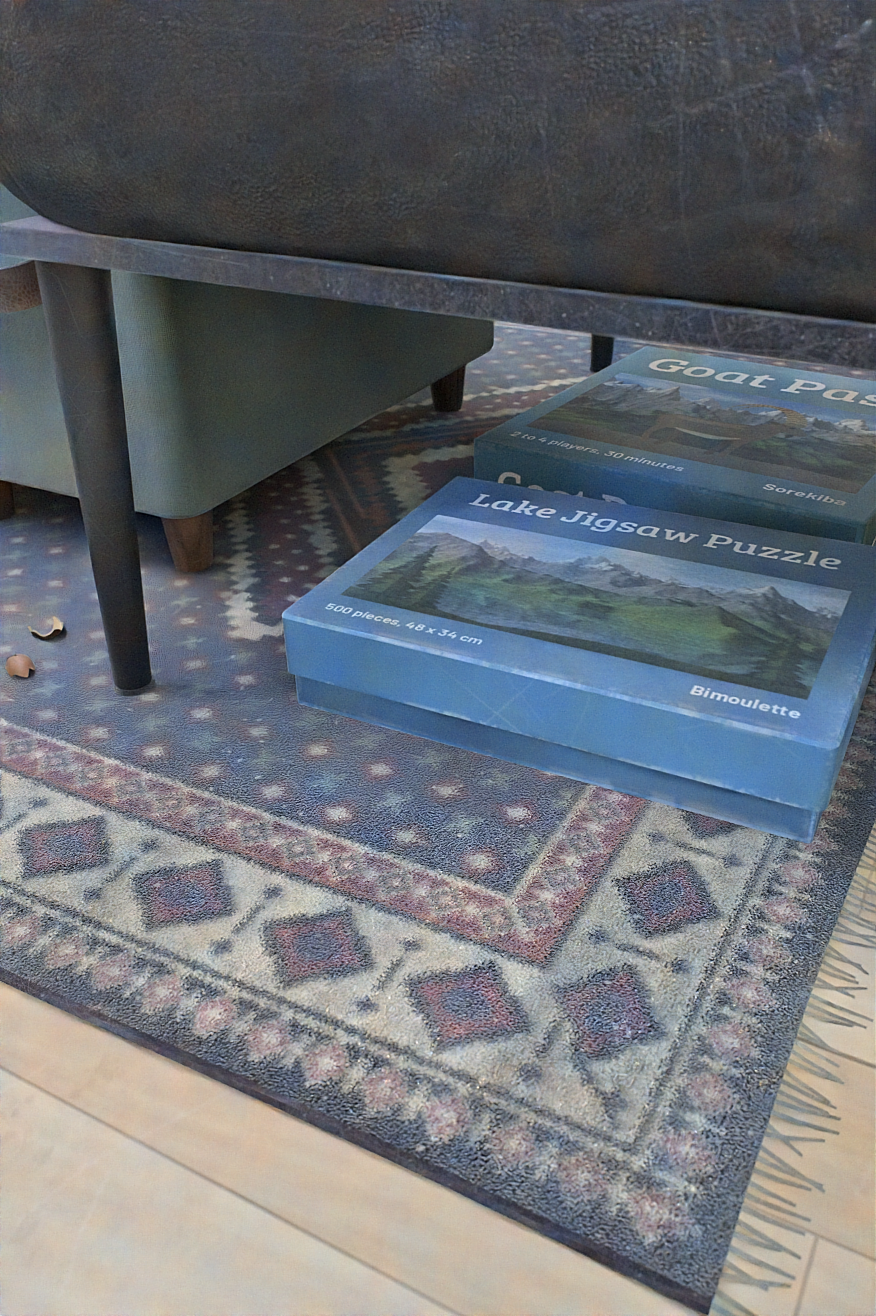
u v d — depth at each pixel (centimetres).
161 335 58.3
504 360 105.8
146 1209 33.2
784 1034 37.9
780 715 44.7
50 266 45.3
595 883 44.2
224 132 35.3
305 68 32.7
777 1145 34.6
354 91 32.4
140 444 61.9
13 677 58.4
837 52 26.0
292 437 70.0
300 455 71.4
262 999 39.5
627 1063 36.8
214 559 70.0
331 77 32.5
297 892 44.1
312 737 53.1
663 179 29.4
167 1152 34.8
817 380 80.6
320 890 44.2
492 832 46.9
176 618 63.5
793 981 39.9
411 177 33.1
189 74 34.8
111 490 50.6
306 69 32.7
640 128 29.0
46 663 59.5
